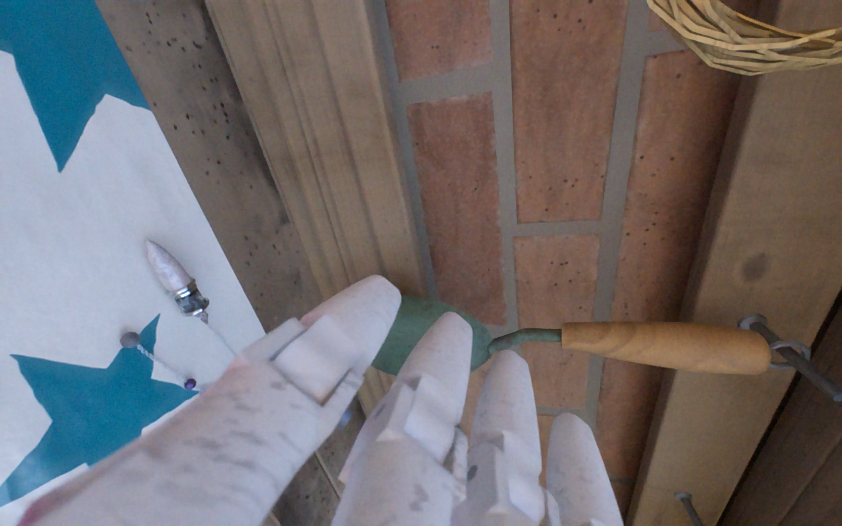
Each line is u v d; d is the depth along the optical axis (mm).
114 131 158
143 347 168
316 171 249
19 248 128
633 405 337
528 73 216
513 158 247
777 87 161
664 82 201
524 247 278
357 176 243
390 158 230
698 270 222
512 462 61
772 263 201
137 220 167
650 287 270
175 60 188
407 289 285
